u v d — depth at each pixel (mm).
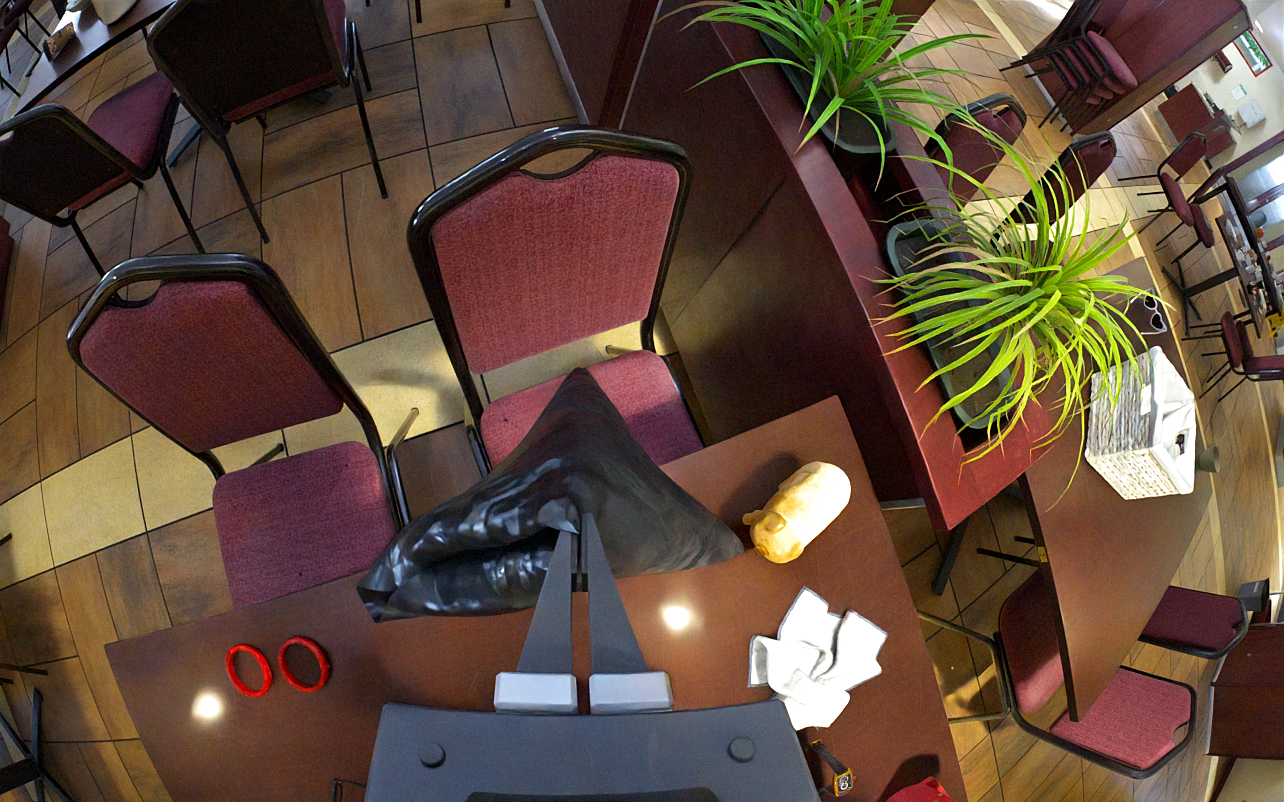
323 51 809
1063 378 981
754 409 1147
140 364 413
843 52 765
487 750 88
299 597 479
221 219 1163
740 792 87
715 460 688
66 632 621
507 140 1534
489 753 88
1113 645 869
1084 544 892
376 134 1398
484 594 206
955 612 1607
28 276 760
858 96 780
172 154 1086
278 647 451
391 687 489
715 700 604
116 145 667
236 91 740
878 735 653
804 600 671
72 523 747
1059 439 929
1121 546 942
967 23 2911
